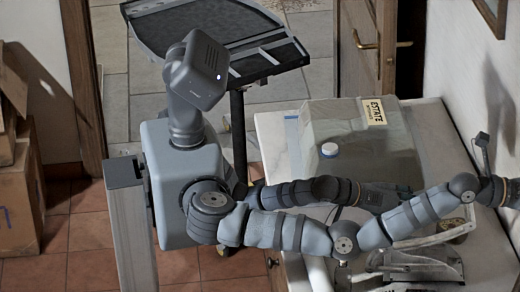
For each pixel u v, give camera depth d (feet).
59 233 14.068
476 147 9.430
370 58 11.477
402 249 7.986
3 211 13.270
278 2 19.513
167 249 7.602
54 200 14.690
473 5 9.084
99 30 18.884
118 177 7.478
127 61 17.905
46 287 13.166
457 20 9.651
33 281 13.270
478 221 8.833
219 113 16.399
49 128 14.621
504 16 8.191
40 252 13.728
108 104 16.763
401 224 6.869
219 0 14.220
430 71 10.885
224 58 7.278
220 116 16.326
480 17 8.913
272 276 11.047
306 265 8.319
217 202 7.058
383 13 10.479
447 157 9.628
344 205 8.241
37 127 14.591
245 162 13.790
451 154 9.665
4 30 13.756
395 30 10.589
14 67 13.303
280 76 17.263
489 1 8.549
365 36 11.676
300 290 8.219
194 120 7.336
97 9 19.590
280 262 9.879
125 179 7.454
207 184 7.209
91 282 13.219
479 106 9.212
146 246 7.709
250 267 13.350
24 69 13.635
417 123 10.117
